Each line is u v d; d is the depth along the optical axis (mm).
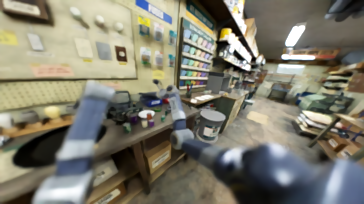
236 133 1895
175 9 827
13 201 278
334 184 85
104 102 261
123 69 694
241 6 1264
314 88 4658
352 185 82
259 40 3112
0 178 203
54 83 478
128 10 577
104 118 568
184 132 406
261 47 3777
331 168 109
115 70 659
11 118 345
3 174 214
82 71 536
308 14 1593
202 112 1152
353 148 1057
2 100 362
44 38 391
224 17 1189
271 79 5781
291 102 5411
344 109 2669
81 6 434
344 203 68
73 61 493
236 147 1514
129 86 789
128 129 461
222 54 1463
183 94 1411
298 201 87
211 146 297
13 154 275
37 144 331
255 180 136
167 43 891
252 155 163
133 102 792
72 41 462
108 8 509
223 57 1484
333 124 1401
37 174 241
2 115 323
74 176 197
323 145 1420
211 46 1400
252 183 144
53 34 406
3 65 329
